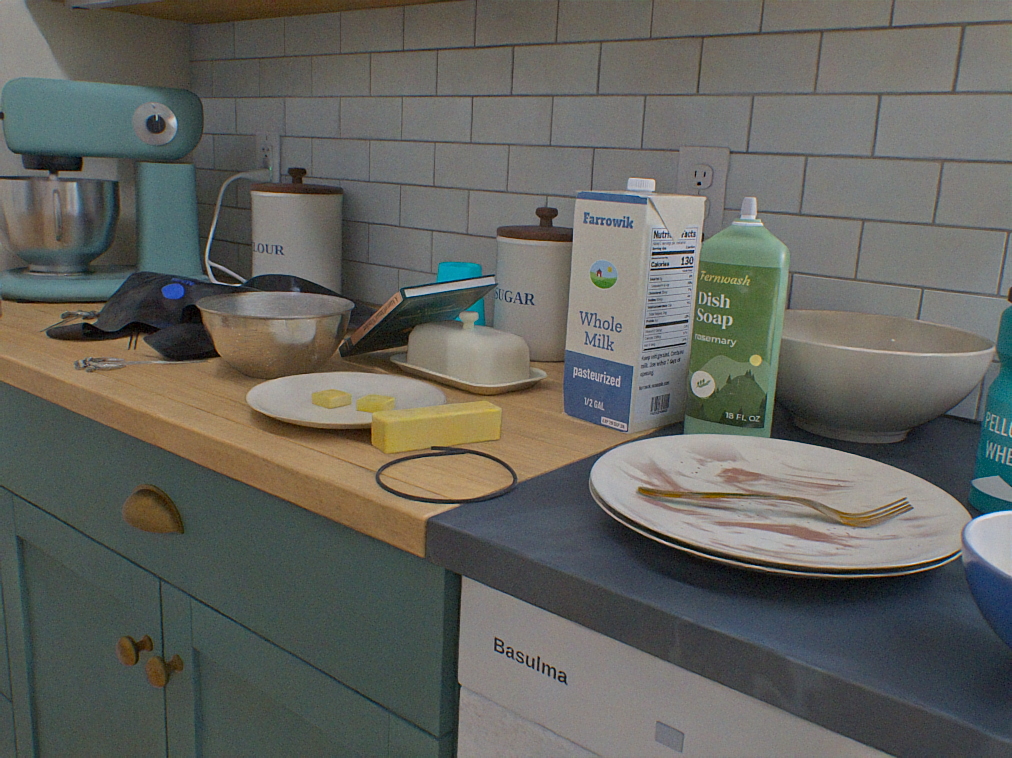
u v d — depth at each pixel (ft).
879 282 3.467
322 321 3.340
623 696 2.007
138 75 5.779
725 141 3.763
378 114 4.999
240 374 3.508
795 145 3.584
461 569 2.159
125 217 5.886
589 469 2.614
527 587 2.035
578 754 2.129
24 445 3.823
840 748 1.702
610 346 2.970
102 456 3.398
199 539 3.051
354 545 2.536
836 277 3.567
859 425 2.935
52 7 5.310
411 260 5.010
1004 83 3.103
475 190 4.654
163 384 3.306
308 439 2.759
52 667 4.058
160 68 5.882
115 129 4.895
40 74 5.328
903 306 3.420
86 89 4.801
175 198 5.135
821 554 2.002
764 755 1.806
